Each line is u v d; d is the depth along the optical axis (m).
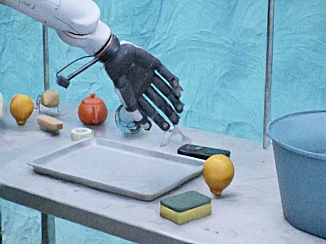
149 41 2.629
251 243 1.476
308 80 2.304
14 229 3.231
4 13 3.022
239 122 2.487
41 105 2.453
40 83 2.979
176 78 1.789
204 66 2.528
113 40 1.685
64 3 1.604
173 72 2.595
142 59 1.735
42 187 1.756
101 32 1.676
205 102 2.561
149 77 1.777
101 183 1.720
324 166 1.431
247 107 2.461
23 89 3.040
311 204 1.482
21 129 2.197
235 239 1.493
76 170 1.858
